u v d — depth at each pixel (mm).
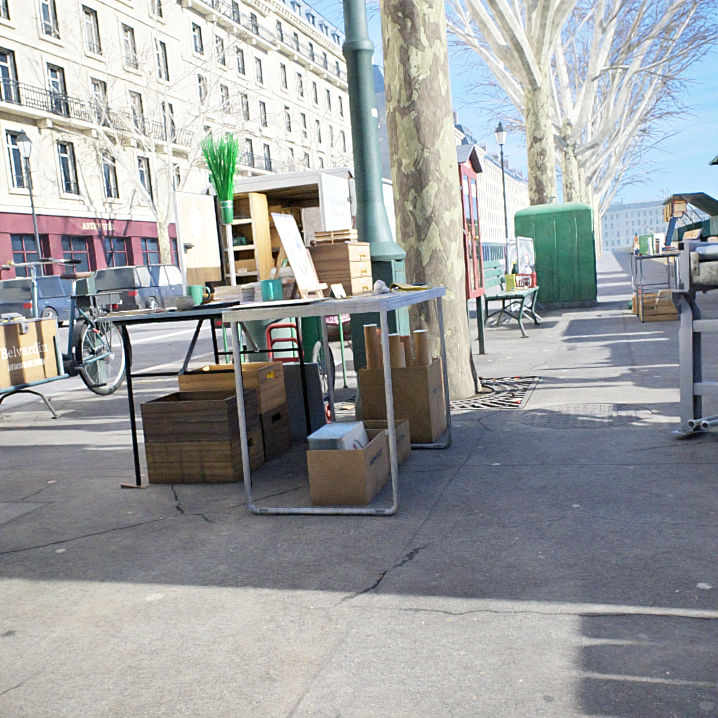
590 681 1561
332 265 3340
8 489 3551
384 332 2639
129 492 3313
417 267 4881
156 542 2633
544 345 7383
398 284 3301
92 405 5972
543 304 12108
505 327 9652
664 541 2261
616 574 2060
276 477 3351
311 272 3131
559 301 12034
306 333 5402
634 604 1880
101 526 2867
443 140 4822
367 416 3814
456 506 2743
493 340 8232
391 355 3770
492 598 1977
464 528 2510
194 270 8664
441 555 2295
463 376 4945
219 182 4784
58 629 2017
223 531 2687
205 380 3678
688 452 3196
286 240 2979
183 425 3354
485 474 3120
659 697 1488
